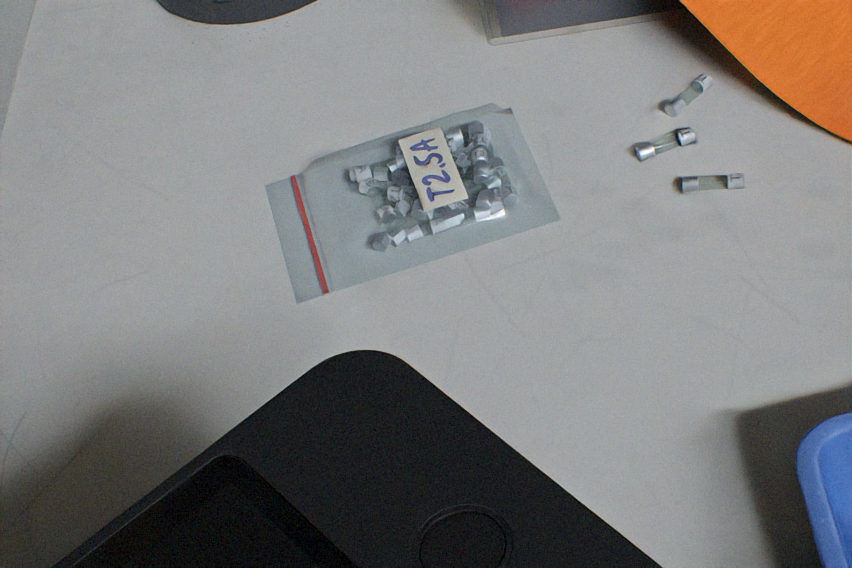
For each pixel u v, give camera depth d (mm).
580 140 582
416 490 346
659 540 468
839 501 455
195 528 349
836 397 490
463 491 343
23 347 564
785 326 511
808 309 514
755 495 472
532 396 511
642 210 554
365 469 352
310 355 538
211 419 528
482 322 534
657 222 549
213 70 645
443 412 358
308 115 617
